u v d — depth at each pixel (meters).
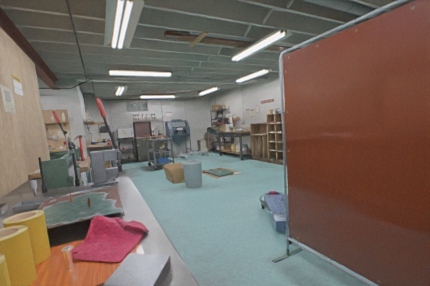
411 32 1.044
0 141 1.653
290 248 2.078
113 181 1.366
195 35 2.955
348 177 1.399
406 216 1.148
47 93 4.681
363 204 1.336
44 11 2.111
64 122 4.720
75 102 4.920
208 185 4.430
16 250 0.456
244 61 4.600
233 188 4.100
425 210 1.075
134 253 0.568
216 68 4.795
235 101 8.071
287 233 1.943
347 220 1.439
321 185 1.583
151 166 7.160
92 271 0.508
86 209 0.798
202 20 2.838
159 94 8.228
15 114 2.025
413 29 1.036
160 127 8.997
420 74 1.033
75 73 4.479
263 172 5.169
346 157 1.395
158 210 3.293
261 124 6.914
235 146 7.714
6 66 1.963
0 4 1.962
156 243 0.616
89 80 4.714
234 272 1.806
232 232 2.465
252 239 2.287
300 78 1.635
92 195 0.971
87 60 3.668
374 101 1.217
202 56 4.165
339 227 1.495
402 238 1.175
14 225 0.524
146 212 0.850
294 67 1.672
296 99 1.691
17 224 0.526
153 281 0.426
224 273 1.803
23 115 2.239
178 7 2.282
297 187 1.785
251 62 4.682
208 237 2.396
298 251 2.012
